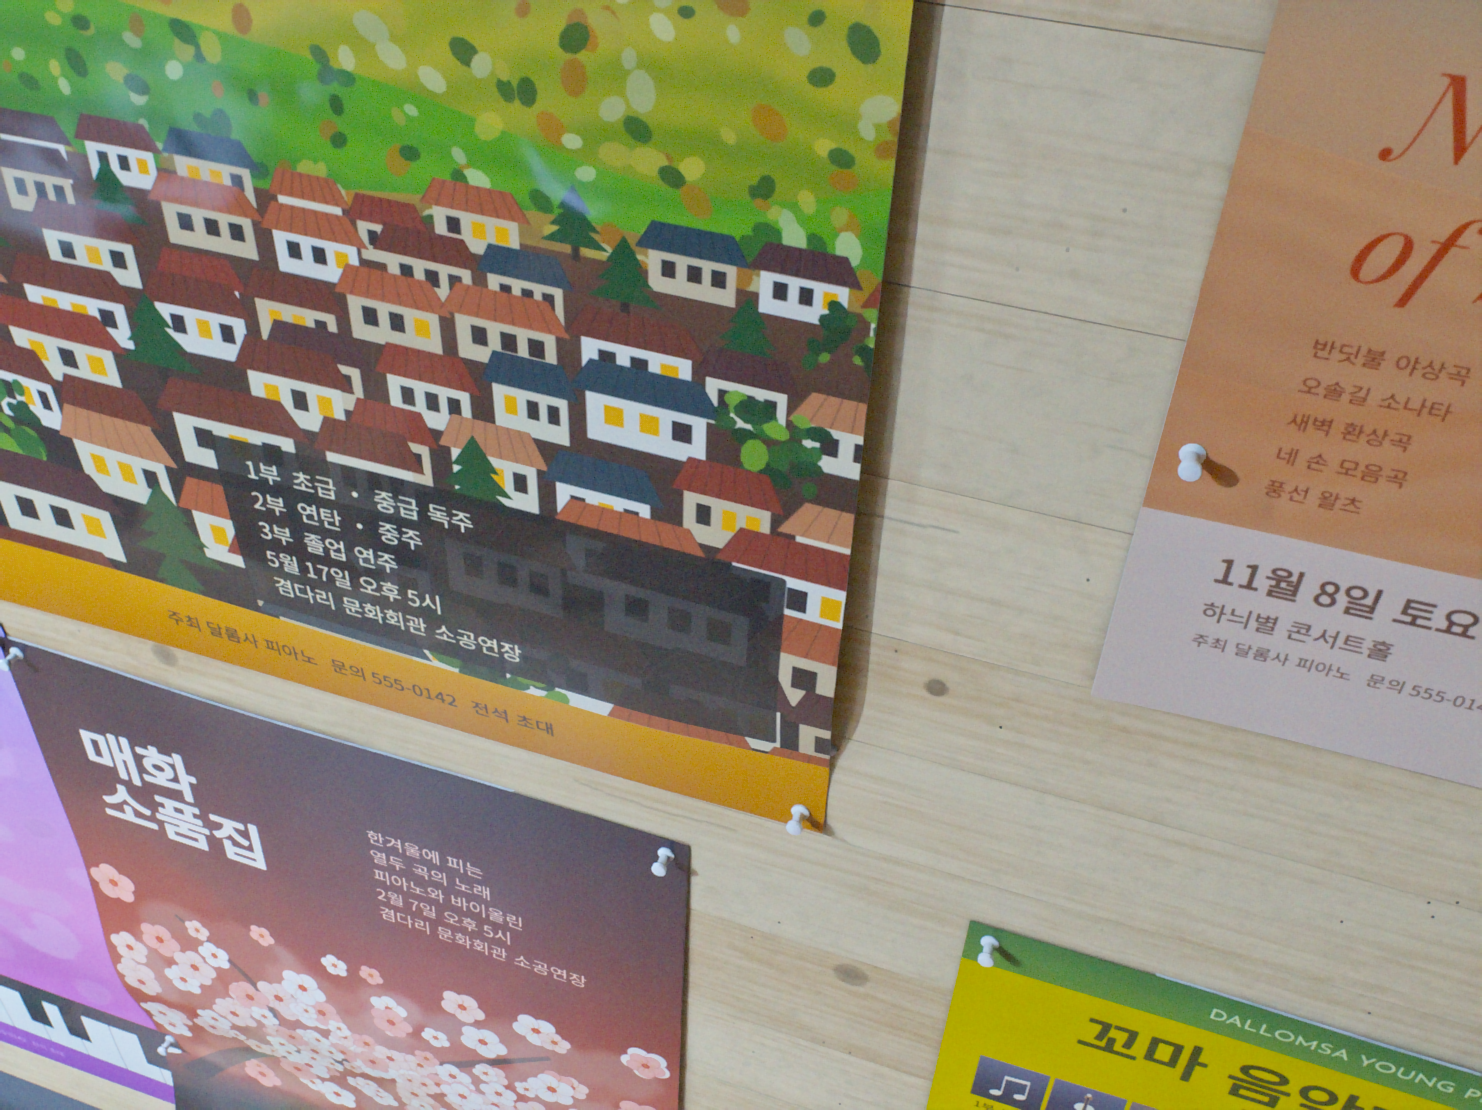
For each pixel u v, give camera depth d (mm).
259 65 515
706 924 763
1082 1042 714
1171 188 437
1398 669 515
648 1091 888
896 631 587
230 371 615
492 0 466
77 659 807
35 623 799
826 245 479
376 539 649
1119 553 526
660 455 561
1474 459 456
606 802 725
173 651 771
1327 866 588
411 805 784
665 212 493
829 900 714
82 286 611
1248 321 453
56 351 643
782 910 732
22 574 769
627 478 575
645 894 761
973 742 612
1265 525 497
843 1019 775
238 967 957
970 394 506
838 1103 831
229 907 920
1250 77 410
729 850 716
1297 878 598
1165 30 409
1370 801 559
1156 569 523
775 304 500
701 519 574
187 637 756
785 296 497
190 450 653
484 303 545
